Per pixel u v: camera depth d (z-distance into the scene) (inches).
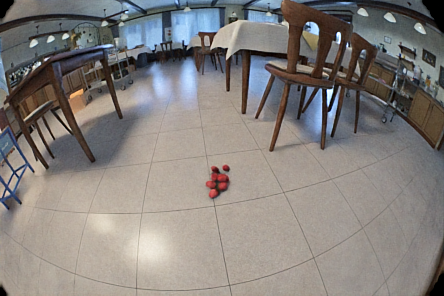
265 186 27.58
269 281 14.97
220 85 78.32
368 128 45.28
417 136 43.53
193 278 15.83
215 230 21.48
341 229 18.83
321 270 14.59
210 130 42.87
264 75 101.31
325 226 19.96
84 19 96.24
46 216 18.81
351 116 52.90
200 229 21.63
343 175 27.97
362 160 31.15
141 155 35.34
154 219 22.70
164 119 49.43
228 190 27.26
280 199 25.15
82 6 66.53
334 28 16.06
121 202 24.85
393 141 38.23
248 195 26.25
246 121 46.48
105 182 28.45
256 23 29.55
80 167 32.00
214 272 16.54
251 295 13.73
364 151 34.03
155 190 27.35
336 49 34.12
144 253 18.08
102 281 13.13
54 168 31.34
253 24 29.66
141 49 140.63
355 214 20.26
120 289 12.98
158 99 65.89
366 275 11.00
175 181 29.08
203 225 22.15
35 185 24.95
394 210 17.70
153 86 86.74
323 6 118.02
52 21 51.59
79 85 112.07
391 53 55.89
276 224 21.61
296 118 48.41
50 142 44.43
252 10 203.50
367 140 38.51
